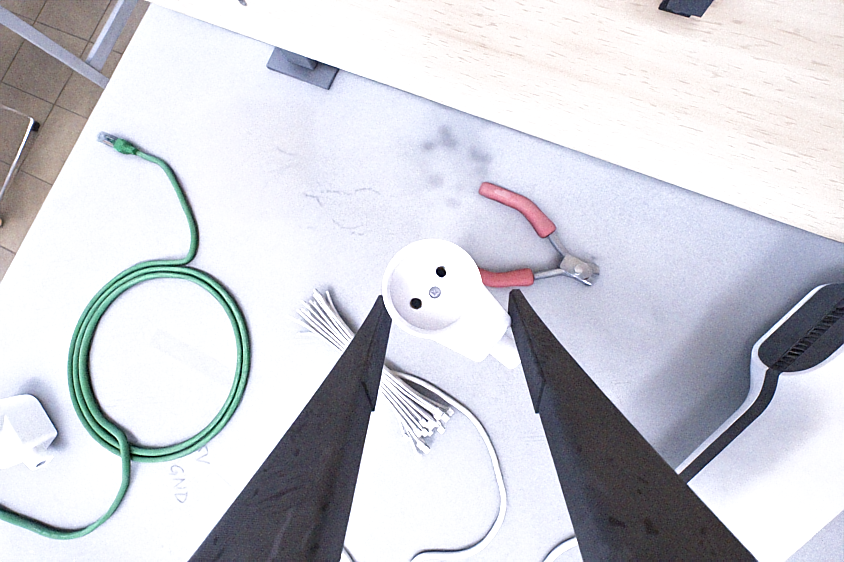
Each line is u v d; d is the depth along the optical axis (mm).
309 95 268
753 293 217
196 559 60
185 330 255
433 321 126
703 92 129
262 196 262
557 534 212
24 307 272
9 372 267
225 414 239
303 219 256
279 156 264
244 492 70
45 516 249
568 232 234
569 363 91
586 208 235
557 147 242
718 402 211
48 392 261
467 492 220
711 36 109
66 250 275
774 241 219
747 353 213
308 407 88
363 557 222
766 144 140
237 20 219
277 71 273
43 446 247
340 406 87
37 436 243
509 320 125
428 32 159
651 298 223
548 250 234
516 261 235
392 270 120
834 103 113
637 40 121
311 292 248
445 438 226
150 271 259
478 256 239
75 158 285
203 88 280
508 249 237
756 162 151
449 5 140
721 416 210
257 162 266
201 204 267
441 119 254
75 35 1278
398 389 224
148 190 273
